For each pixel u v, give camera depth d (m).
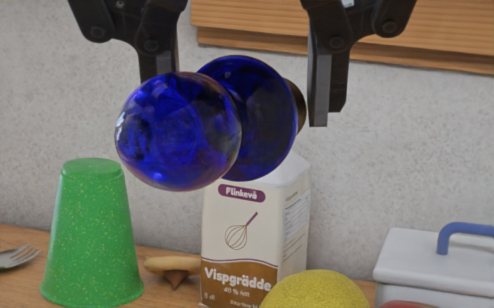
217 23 0.908
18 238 1.008
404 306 0.738
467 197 0.909
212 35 0.929
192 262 0.898
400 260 0.817
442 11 0.852
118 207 0.872
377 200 0.933
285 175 0.840
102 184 0.860
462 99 0.888
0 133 1.022
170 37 0.387
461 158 0.902
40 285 0.904
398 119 0.908
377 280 0.802
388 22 0.382
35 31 0.983
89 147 0.999
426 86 0.894
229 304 0.874
